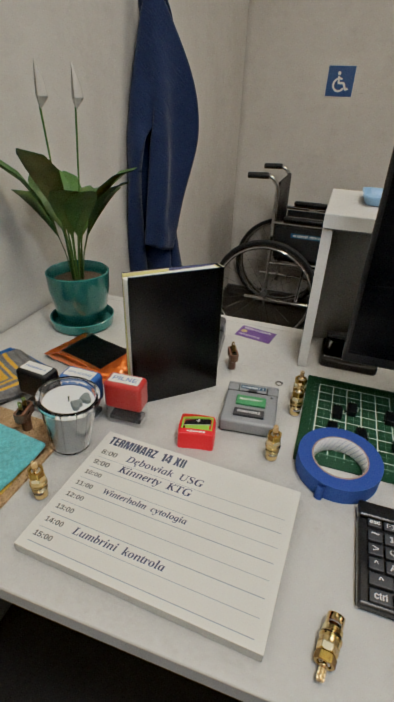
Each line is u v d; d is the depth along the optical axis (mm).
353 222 674
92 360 791
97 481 555
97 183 1170
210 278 654
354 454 617
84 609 427
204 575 449
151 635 408
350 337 637
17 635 1059
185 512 518
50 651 1031
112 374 657
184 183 1377
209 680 385
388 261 564
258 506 530
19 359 807
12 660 1012
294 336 959
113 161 1226
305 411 719
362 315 613
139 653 406
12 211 883
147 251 1479
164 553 469
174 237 1443
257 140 2507
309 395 759
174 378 725
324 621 426
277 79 2319
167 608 418
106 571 448
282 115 2399
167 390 732
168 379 721
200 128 1863
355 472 601
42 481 527
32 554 469
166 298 639
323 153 2427
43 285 1033
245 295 2344
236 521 510
